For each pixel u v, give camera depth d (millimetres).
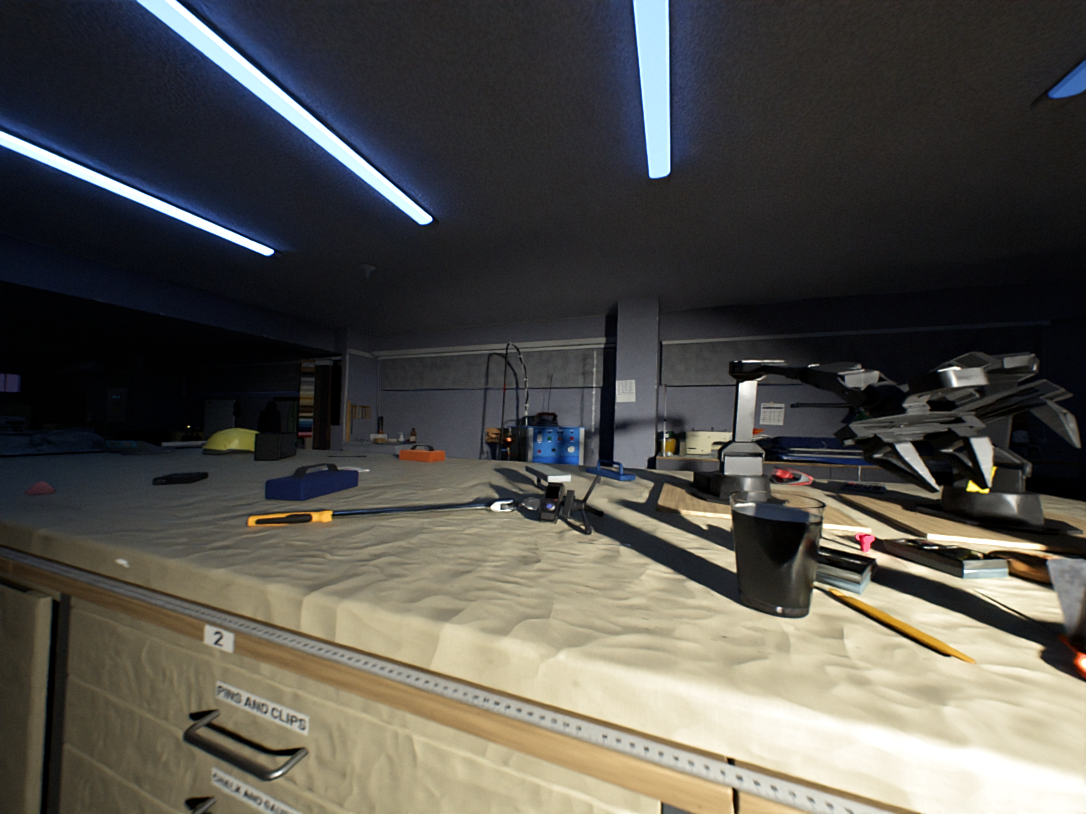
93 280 2134
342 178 1379
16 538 602
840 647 308
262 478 1101
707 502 826
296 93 1021
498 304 2829
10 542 609
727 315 2753
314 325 3442
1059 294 2159
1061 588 307
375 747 382
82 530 579
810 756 232
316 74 963
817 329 2559
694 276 2228
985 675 276
